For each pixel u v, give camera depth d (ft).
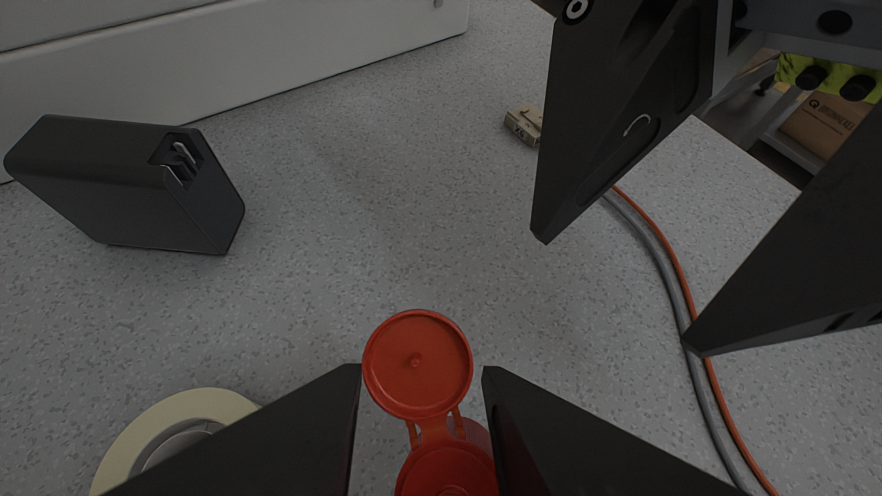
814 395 0.564
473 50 0.975
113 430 0.494
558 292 0.630
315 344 0.565
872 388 0.574
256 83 0.799
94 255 0.622
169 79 0.706
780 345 0.602
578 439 0.223
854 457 0.523
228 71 0.752
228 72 0.753
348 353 0.561
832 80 0.330
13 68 0.581
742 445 0.516
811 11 0.265
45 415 0.499
